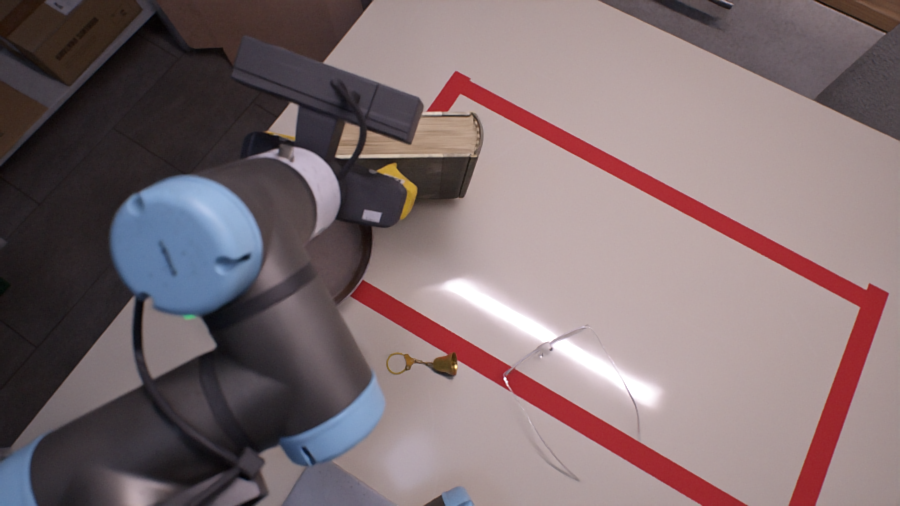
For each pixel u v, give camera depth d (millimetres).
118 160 1602
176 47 1733
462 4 840
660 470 628
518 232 720
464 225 722
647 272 705
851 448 638
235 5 1456
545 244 715
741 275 705
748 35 878
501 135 767
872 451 637
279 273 264
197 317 679
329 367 275
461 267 704
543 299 691
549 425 643
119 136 1628
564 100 786
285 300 264
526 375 661
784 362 669
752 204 737
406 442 635
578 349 672
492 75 799
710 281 702
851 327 684
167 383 270
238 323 258
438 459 629
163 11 1564
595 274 703
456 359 664
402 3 839
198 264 234
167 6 1443
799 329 683
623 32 826
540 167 751
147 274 239
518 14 835
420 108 357
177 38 1671
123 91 1678
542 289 696
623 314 686
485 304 688
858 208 737
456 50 812
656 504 617
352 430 280
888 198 742
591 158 757
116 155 1607
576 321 683
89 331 1440
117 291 1476
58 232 1528
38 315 1452
